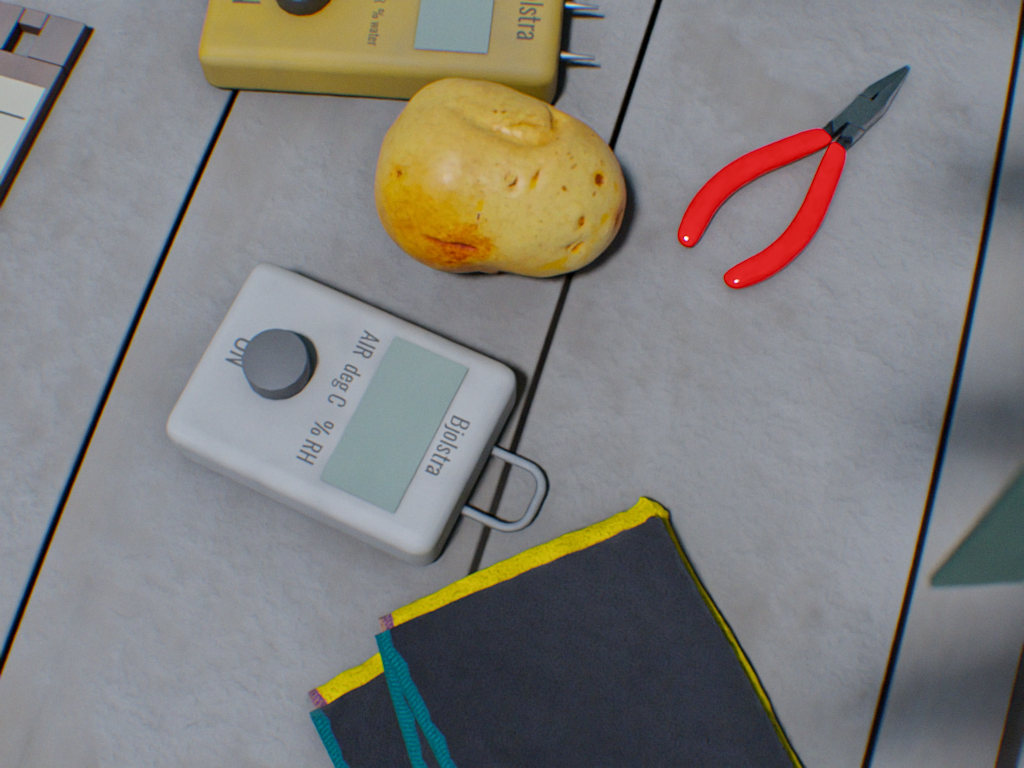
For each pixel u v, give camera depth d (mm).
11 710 524
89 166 599
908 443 560
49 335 574
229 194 594
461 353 542
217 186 596
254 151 601
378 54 584
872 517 550
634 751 505
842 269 584
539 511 551
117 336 574
